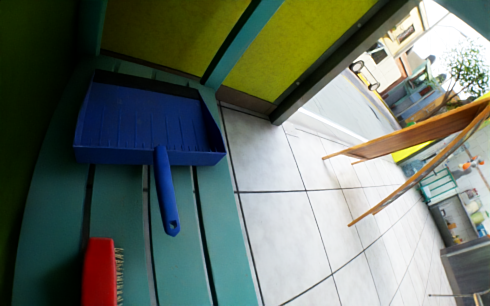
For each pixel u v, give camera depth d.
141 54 0.574
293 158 0.970
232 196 0.367
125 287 0.191
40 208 0.173
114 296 0.143
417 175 0.710
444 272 2.178
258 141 0.871
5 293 0.124
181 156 0.307
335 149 1.394
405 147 1.108
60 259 0.162
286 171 0.879
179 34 0.553
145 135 0.318
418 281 1.261
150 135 0.325
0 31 0.099
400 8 0.504
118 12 0.433
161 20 0.496
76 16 0.263
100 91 0.300
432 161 0.663
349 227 0.966
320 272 0.673
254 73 0.773
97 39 0.308
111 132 0.281
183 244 0.266
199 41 0.594
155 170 0.251
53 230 0.172
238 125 0.847
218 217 0.326
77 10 0.257
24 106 0.173
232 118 0.848
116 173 0.259
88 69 0.308
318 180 1.010
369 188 1.465
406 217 1.874
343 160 1.386
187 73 0.693
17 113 0.159
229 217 0.339
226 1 0.494
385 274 0.961
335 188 1.084
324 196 0.966
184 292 0.228
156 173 0.248
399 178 2.640
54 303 0.135
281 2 0.338
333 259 0.756
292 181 0.867
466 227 3.187
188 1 0.468
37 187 0.180
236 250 0.311
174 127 0.365
